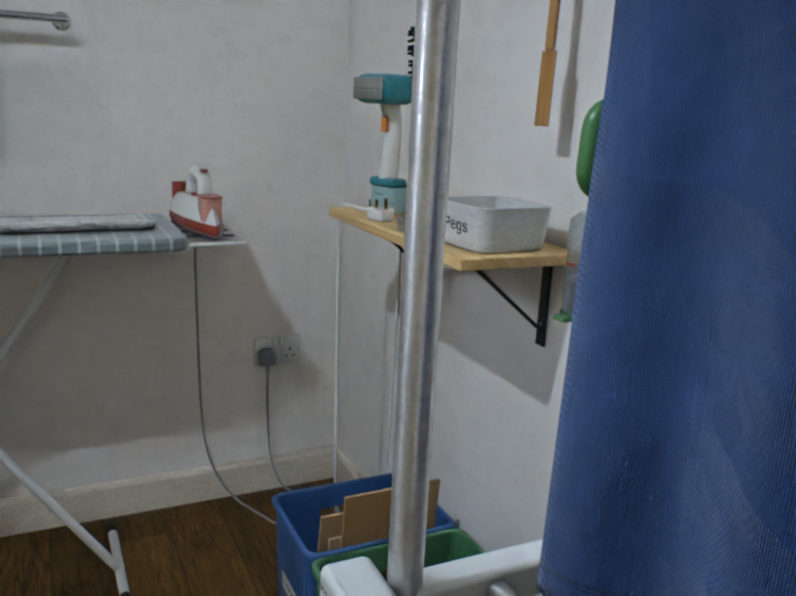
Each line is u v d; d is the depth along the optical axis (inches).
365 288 83.25
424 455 16.72
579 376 13.49
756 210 10.50
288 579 67.07
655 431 12.64
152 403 83.49
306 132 83.36
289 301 87.51
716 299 11.42
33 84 70.84
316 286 88.51
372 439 84.35
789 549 10.02
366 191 81.20
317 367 91.23
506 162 56.92
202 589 72.56
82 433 80.98
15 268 74.11
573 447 13.67
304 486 92.90
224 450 88.67
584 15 47.95
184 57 75.98
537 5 52.23
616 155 12.55
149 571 74.90
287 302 87.43
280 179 83.42
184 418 85.54
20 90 70.51
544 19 51.64
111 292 78.63
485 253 47.19
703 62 11.10
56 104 72.09
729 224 11.05
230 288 84.06
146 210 78.09
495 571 18.58
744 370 10.80
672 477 12.55
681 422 12.28
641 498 13.00
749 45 10.40
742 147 10.69
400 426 16.60
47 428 79.27
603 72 46.73
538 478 55.92
